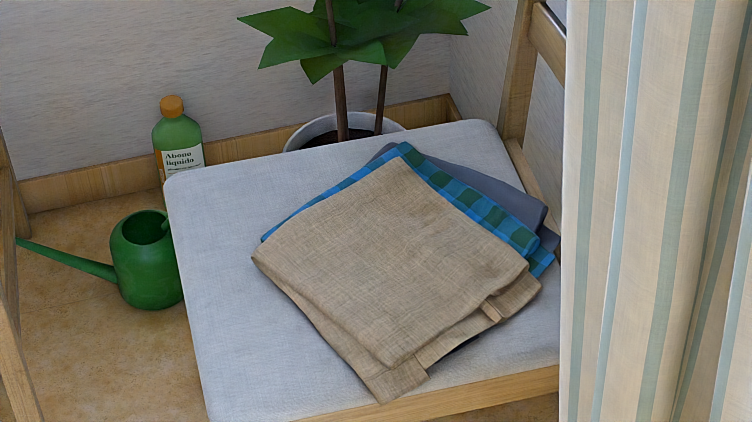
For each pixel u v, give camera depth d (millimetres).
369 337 1601
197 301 1694
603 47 1158
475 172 1801
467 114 2458
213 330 1659
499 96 2239
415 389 1608
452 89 2524
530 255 1715
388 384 1582
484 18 2228
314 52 1954
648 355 1175
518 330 1646
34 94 2296
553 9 1896
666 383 1201
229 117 2446
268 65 1912
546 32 1755
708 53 940
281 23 2000
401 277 1682
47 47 2240
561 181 2021
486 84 2299
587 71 1191
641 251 1099
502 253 1687
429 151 1867
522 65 1841
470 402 1659
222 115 2438
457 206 1769
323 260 1695
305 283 1666
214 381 1607
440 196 1766
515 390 1664
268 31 1978
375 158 1839
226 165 1863
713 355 1243
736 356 1011
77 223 2439
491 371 1620
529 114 2103
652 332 1153
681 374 1277
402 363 1594
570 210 1321
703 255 1122
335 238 1722
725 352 1024
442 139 1883
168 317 2281
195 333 1667
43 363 2219
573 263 1362
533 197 1755
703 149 1002
